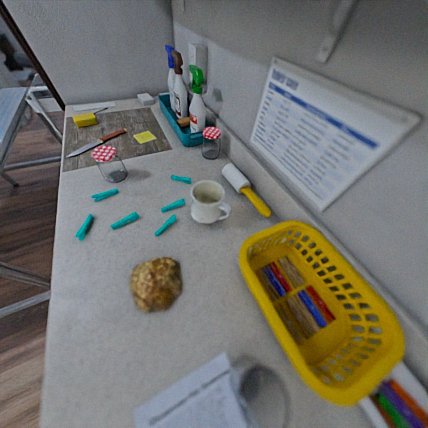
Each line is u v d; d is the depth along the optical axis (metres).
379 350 0.262
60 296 0.345
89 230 0.438
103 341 0.307
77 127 0.724
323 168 0.340
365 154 0.269
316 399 0.279
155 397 0.269
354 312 0.331
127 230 0.444
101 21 0.692
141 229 0.449
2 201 1.552
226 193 0.545
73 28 0.676
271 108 0.412
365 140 0.264
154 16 0.744
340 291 0.349
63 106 0.898
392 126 0.232
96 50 0.747
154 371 0.287
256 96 0.451
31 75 2.788
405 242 0.262
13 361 0.928
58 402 0.260
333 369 0.269
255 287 0.294
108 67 0.805
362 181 0.289
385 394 0.282
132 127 0.750
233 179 0.529
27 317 1.049
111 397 0.267
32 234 1.377
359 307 0.324
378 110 0.240
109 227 0.446
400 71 0.213
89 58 0.757
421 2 0.185
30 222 1.441
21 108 1.073
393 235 0.274
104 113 0.811
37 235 1.374
